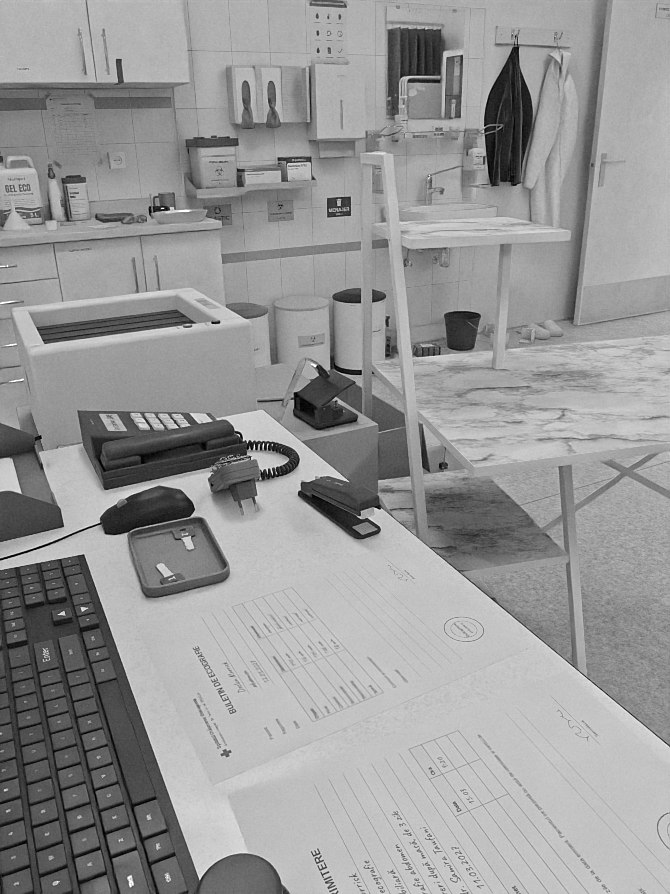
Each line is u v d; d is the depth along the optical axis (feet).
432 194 13.823
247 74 11.285
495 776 1.672
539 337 15.065
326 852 1.503
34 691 1.870
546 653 2.065
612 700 1.887
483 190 14.341
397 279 4.459
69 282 9.665
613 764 1.694
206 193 11.260
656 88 14.694
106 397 3.871
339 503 2.723
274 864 1.480
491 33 13.222
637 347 5.697
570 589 4.846
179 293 4.883
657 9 14.000
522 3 13.289
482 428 4.212
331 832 1.546
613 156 14.800
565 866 1.459
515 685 1.948
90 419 3.371
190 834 1.549
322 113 11.889
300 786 1.659
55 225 9.748
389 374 5.186
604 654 6.028
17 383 9.816
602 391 4.760
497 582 7.032
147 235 9.910
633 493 8.674
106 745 1.714
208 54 11.162
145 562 2.539
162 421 3.513
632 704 5.493
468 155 13.705
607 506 8.391
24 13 9.042
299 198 12.655
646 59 14.320
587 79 14.530
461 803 1.606
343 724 1.833
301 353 12.442
